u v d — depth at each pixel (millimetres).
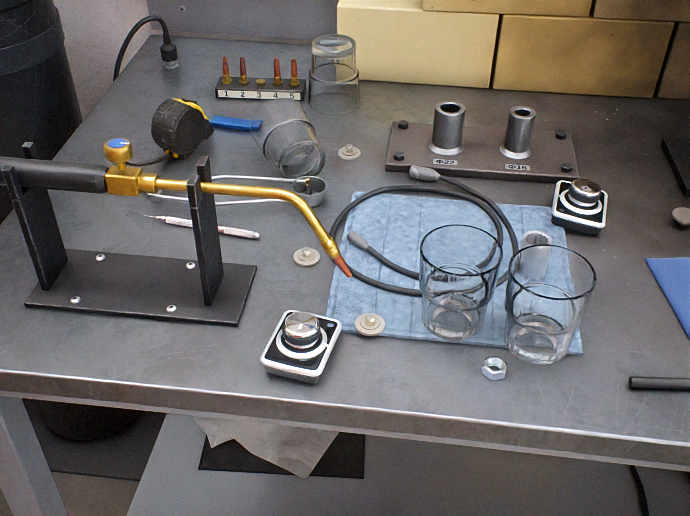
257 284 808
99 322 764
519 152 978
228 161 993
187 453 1405
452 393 694
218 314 764
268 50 1252
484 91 1143
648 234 876
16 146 1158
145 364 721
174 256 844
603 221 863
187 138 979
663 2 1038
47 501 927
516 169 957
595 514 1313
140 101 1117
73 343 742
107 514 1495
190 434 1438
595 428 665
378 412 681
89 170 710
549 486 1354
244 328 758
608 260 840
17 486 885
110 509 1503
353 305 777
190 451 1409
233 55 1237
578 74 1115
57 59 1157
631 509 1321
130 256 834
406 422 684
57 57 1156
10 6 1043
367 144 1027
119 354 731
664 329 758
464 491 1345
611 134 1047
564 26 1073
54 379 711
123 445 1609
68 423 1561
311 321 707
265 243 862
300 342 697
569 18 1067
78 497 1524
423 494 1340
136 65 1207
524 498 1335
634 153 1009
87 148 1016
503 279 800
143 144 1025
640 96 1124
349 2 1110
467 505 1324
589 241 866
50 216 780
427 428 685
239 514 1310
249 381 705
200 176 713
